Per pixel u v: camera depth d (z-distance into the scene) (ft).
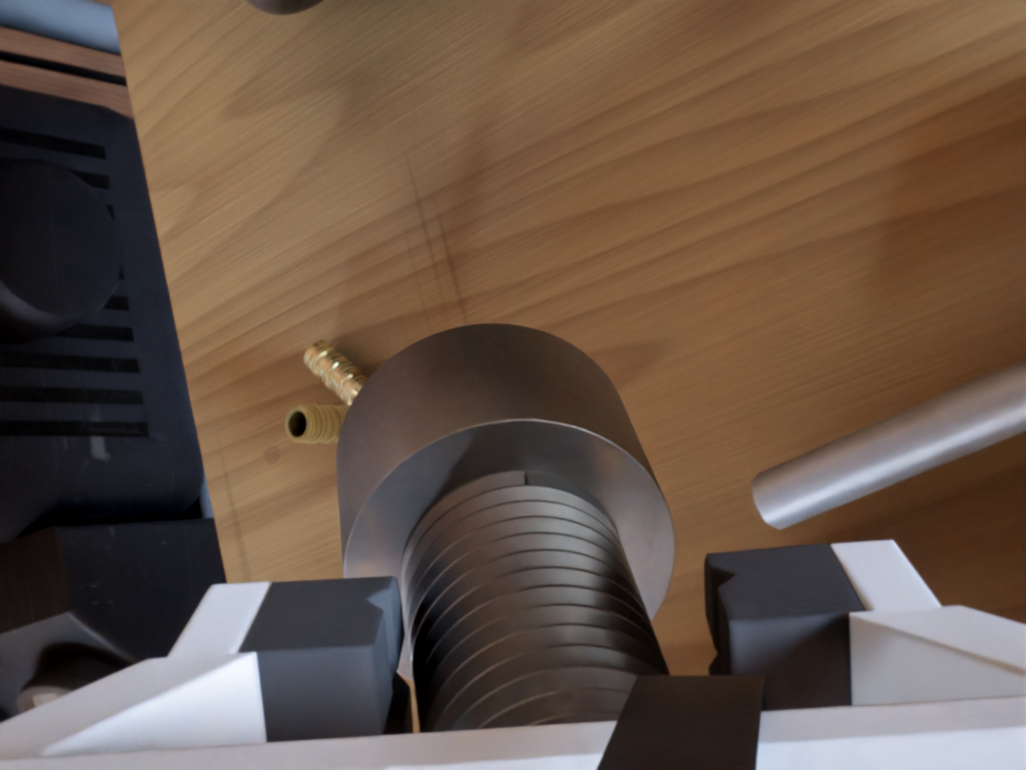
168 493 2.102
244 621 0.357
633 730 0.205
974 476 0.710
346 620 0.354
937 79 0.730
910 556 0.728
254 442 1.022
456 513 0.419
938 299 0.725
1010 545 0.698
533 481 0.423
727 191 0.800
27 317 1.862
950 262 0.722
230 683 0.331
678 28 0.824
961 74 0.722
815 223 0.767
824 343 0.761
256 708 0.339
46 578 1.933
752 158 0.792
